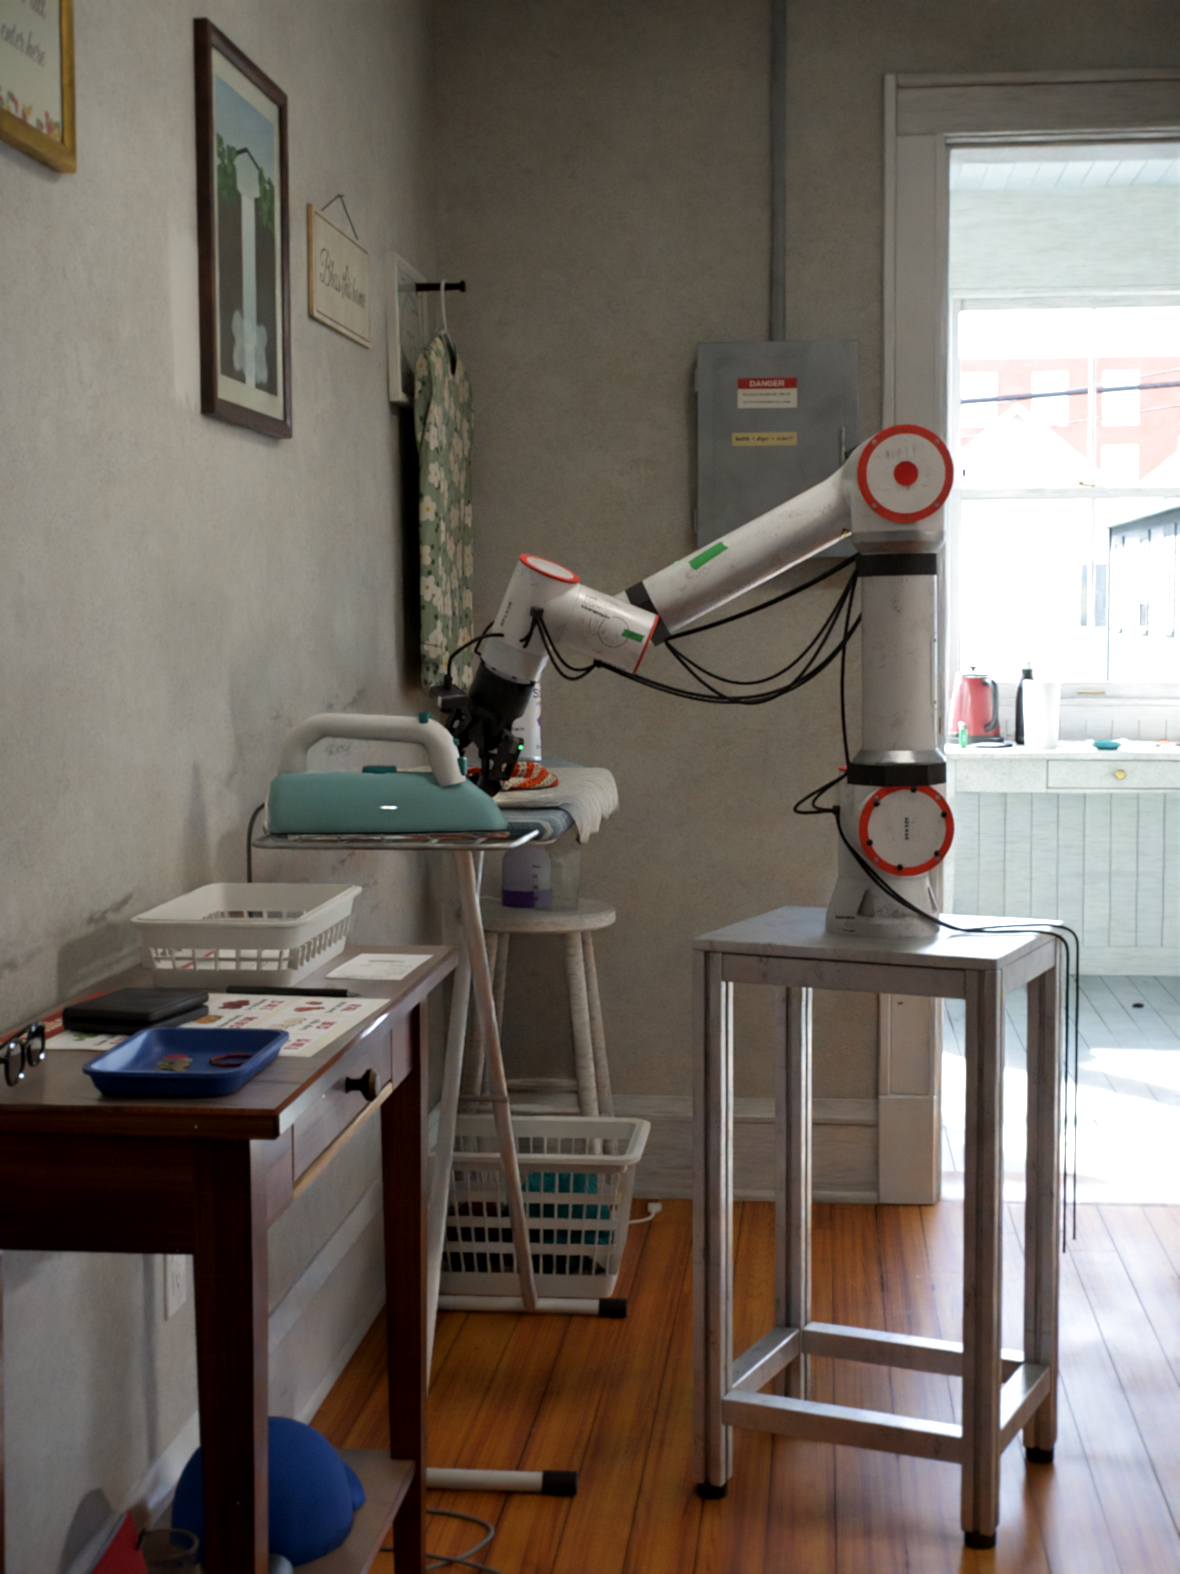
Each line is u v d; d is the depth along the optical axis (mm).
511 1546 2672
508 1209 3384
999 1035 2608
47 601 2094
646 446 4164
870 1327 3485
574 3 4112
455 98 4149
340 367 3359
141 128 2376
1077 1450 2970
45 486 2087
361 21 3502
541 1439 3018
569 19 4115
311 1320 3132
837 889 2809
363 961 2289
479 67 4140
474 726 2738
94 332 2226
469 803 2537
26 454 2037
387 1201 2357
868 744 2646
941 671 4178
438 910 4234
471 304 4177
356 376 3474
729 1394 2804
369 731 2542
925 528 2595
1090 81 4008
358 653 3496
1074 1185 2862
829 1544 2674
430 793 2531
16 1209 1675
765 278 4116
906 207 4061
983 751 6343
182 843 2538
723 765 4198
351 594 3443
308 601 3155
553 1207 3634
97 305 2235
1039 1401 2856
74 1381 2177
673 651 2774
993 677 6621
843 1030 4215
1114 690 6837
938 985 2626
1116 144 4068
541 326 4167
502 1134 3242
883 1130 4194
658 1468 2914
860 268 4096
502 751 2683
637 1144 3653
